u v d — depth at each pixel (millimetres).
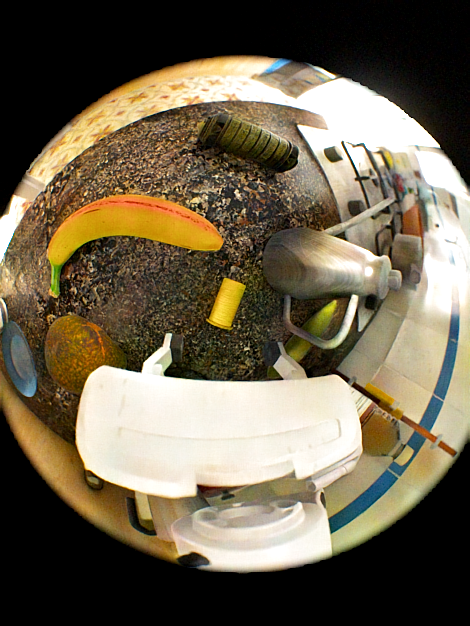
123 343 155
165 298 164
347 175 211
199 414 79
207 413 81
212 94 433
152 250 143
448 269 291
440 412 110
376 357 344
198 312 185
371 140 225
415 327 310
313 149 165
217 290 187
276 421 85
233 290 168
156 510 71
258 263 198
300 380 114
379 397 226
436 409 125
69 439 122
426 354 236
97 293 127
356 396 215
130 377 82
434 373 186
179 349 122
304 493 74
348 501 110
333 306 260
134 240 131
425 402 164
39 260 72
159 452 57
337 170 198
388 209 256
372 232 295
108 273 128
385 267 94
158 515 64
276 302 228
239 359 230
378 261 99
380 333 385
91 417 50
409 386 225
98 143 54
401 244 264
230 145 109
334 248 128
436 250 398
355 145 180
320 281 144
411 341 295
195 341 194
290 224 200
